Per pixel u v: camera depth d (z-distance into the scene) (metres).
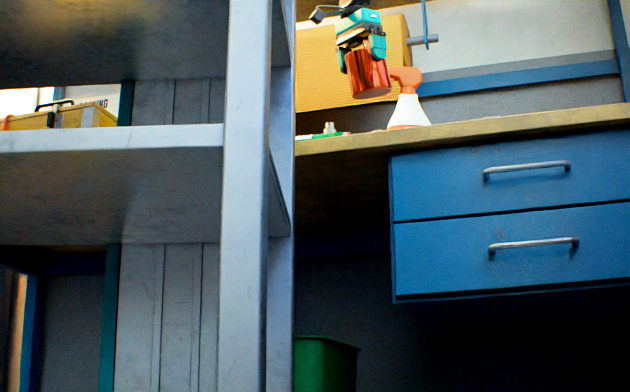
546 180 1.230
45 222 0.958
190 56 1.073
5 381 2.132
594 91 1.837
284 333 0.983
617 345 1.640
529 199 1.229
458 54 1.987
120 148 0.705
